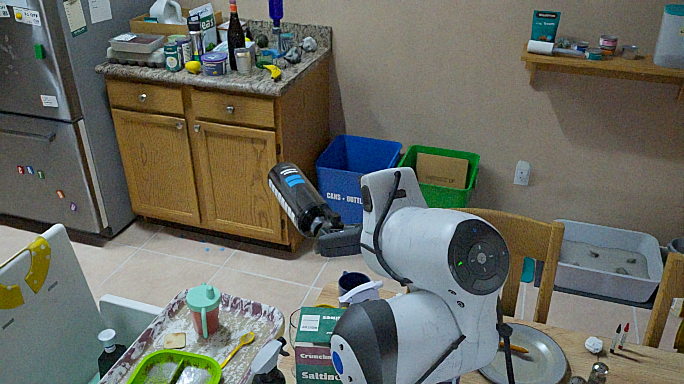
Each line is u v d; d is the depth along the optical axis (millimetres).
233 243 3074
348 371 566
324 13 2887
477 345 591
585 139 2772
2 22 2502
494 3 2609
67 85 2600
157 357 1320
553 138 2820
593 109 2693
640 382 1311
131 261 2940
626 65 2373
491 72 2763
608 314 2604
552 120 2779
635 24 2466
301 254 2991
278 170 1027
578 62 2411
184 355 1319
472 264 548
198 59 2632
